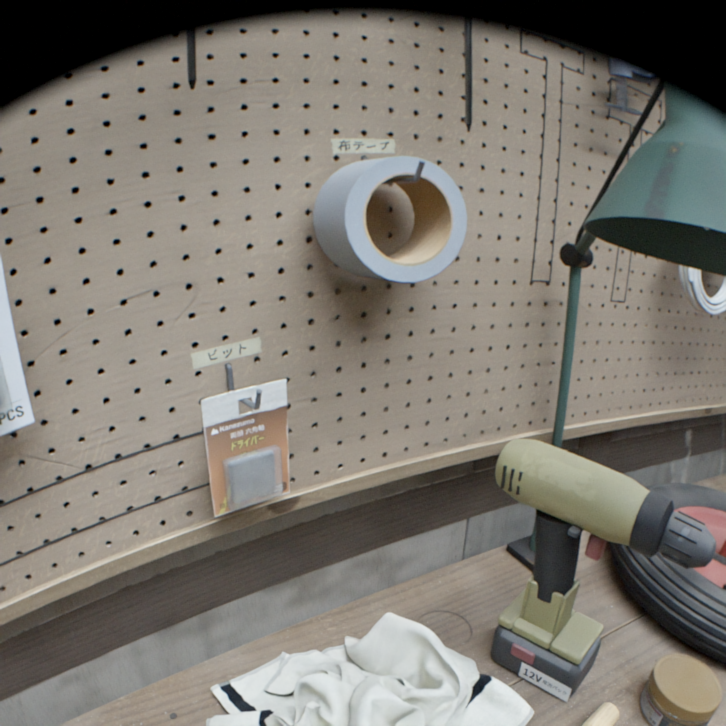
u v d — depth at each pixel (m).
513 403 0.612
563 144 0.387
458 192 0.345
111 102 0.224
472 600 0.743
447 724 0.592
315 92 0.280
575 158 0.404
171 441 0.452
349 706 0.582
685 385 0.741
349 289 0.432
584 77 0.323
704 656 0.685
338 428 0.529
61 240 0.289
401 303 0.464
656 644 0.697
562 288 0.526
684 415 0.779
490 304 0.505
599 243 0.498
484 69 0.299
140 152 0.267
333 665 0.621
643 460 0.870
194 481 0.490
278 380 0.464
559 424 0.629
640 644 0.697
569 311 0.508
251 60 0.239
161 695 0.642
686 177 0.189
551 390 0.625
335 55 0.257
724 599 0.630
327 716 0.576
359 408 0.524
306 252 0.390
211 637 0.665
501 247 0.460
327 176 0.344
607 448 0.802
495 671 0.665
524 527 0.827
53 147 0.231
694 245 0.288
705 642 0.651
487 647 0.689
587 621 0.624
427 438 0.589
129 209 0.298
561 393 0.594
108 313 0.349
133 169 0.275
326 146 0.323
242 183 0.322
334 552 0.677
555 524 0.527
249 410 0.470
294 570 0.664
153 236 0.323
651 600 0.688
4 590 0.452
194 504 0.505
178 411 0.437
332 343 0.463
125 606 0.574
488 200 0.415
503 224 0.441
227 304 0.393
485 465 0.707
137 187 0.288
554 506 0.507
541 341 0.567
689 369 0.720
